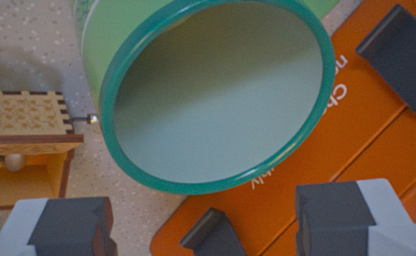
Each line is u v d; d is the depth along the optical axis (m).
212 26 0.322
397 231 0.089
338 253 0.093
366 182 0.104
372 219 0.093
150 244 0.436
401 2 0.347
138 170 0.246
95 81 0.231
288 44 0.269
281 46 0.275
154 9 0.213
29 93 0.336
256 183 0.381
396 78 0.321
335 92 0.360
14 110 0.322
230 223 0.374
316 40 0.236
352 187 0.103
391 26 0.328
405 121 0.320
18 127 0.312
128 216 0.422
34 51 0.325
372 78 0.344
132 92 0.292
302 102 0.263
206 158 0.274
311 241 0.093
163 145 0.273
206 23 0.326
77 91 0.348
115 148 0.234
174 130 0.284
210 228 0.381
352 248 0.093
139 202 0.417
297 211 0.106
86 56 0.245
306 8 0.223
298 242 0.109
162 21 0.208
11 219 0.100
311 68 0.255
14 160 0.335
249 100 0.287
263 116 0.279
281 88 0.275
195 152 0.276
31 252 0.092
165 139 0.277
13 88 0.334
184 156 0.273
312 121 0.259
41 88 0.340
